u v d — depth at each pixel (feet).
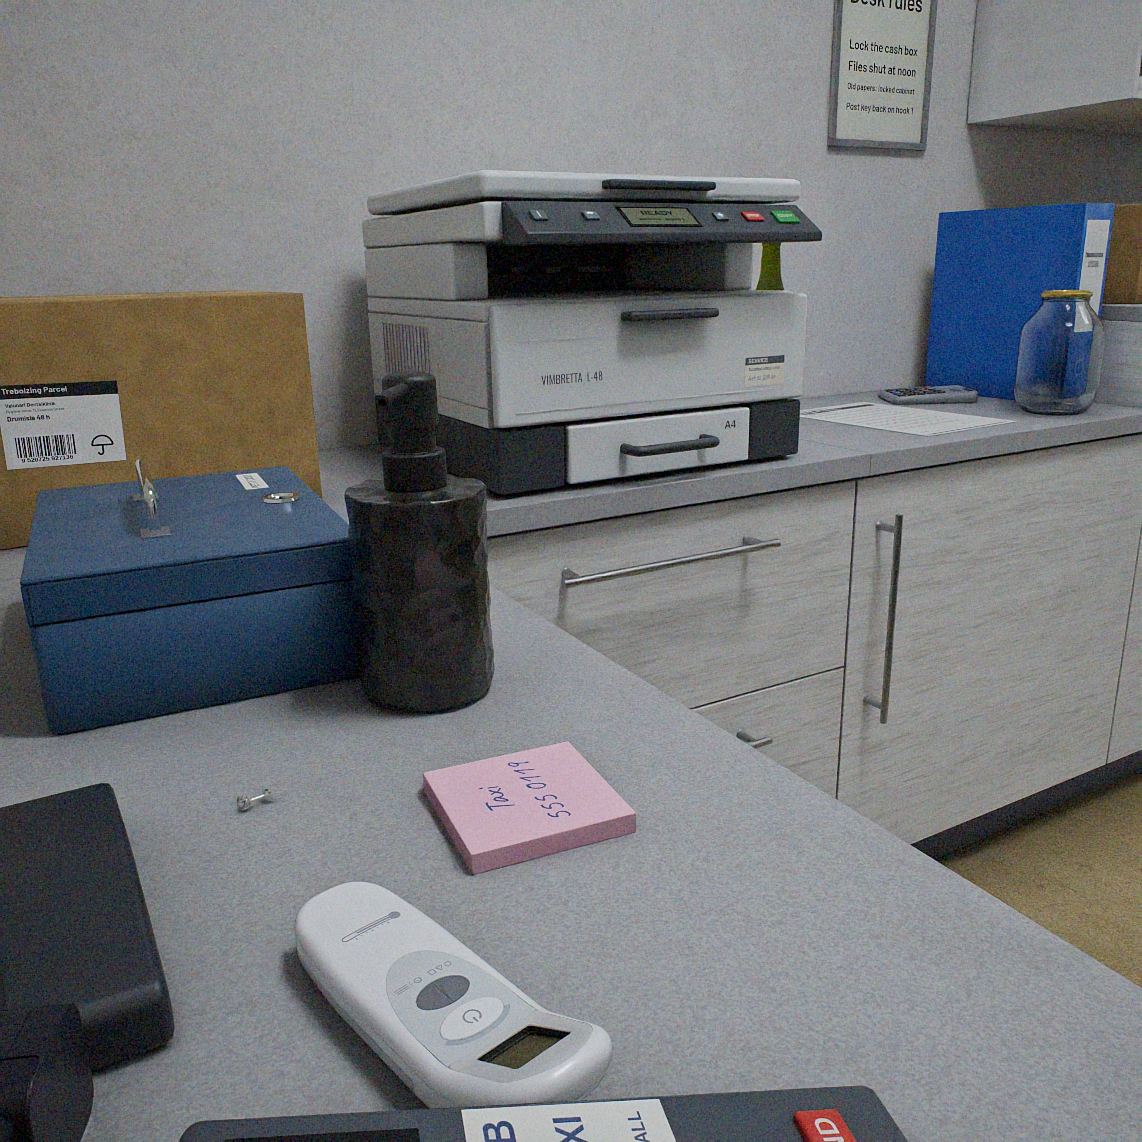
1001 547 4.843
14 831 1.301
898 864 1.344
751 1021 1.072
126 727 1.799
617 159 4.977
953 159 6.095
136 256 4.025
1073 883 5.279
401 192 3.826
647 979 1.138
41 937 1.088
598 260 4.659
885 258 6.016
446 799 1.469
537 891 1.302
